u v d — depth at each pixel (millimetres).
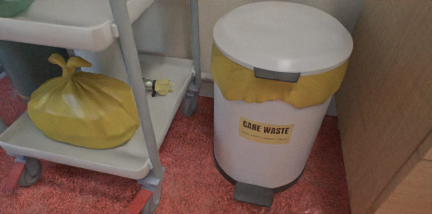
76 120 573
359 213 500
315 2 708
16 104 969
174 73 847
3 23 368
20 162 687
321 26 502
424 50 375
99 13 440
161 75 840
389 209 431
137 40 919
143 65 879
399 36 454
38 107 589
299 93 474
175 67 871
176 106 716
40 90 612
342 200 698
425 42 376
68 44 367
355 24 722
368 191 478
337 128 877
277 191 706
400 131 404
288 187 715
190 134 863
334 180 740
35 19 426
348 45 490
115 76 764
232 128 597
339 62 464
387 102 460
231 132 608
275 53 454
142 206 590
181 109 947
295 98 479
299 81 458
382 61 505
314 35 480
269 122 533
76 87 577
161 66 875
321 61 452
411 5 430
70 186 730
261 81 470
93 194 713
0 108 955
